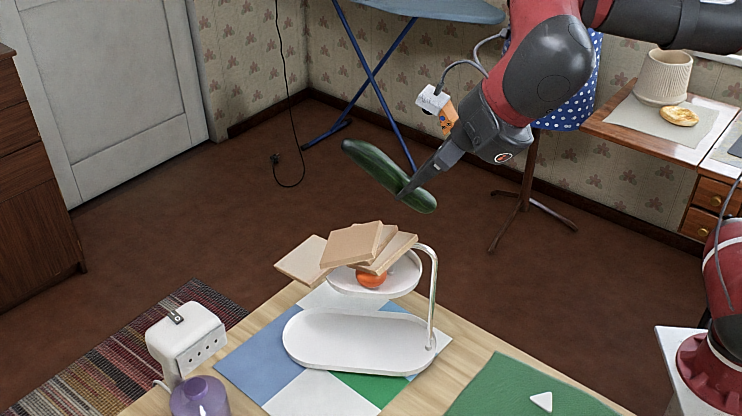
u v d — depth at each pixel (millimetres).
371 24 3226
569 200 2942
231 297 2487
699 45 853
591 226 2827
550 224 2838
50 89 2635
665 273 2589
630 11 827
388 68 3293
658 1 819
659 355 2259
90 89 2773
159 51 2967
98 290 2519
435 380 1223
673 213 2659
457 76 3036
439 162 872
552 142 2872
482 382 1217
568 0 782
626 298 2479
